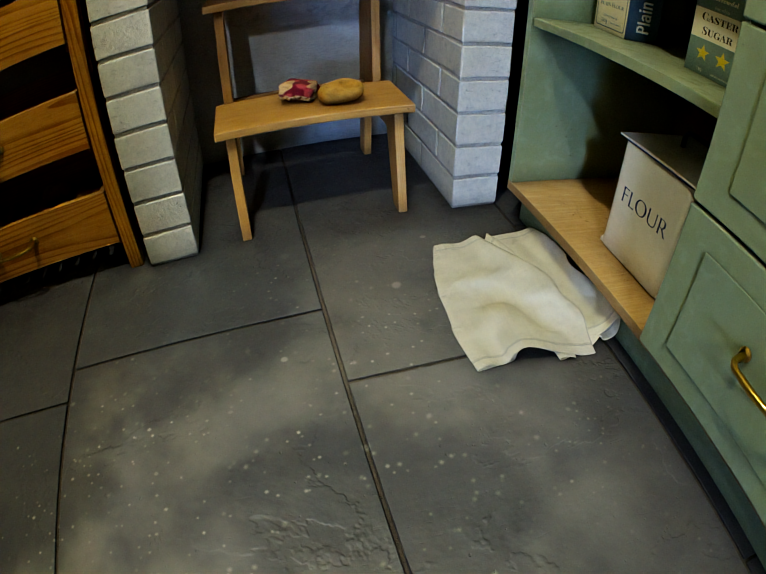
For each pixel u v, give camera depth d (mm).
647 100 920
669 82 518
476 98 928
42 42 557
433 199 1153
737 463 561
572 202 973
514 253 984
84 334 860
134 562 590
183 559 600
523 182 1017
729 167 459
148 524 627
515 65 1337
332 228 1067
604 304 871
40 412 743
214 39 1034
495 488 684
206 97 1153
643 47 647
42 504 630
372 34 964
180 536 621
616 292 791
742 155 431
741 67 383
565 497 676
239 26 1030
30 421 725
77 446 699
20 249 832
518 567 612
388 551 624
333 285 942
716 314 546
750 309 490
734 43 483
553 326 867
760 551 599
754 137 406
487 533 642
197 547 613
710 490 679
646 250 763
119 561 589
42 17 521
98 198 837
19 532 595
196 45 1028
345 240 1037
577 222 923
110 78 661
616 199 798
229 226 1080
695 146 721
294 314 893
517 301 905
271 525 640
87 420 732
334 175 1230
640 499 672
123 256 1020
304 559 612
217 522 638
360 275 962
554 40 777
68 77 887
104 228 890
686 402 642
